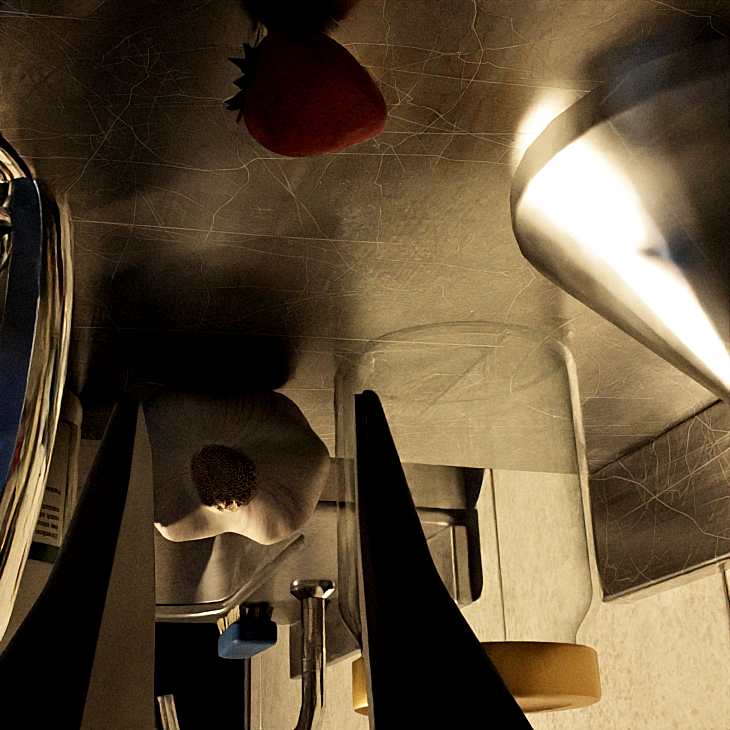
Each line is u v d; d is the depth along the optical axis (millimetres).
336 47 195
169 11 197
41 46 205
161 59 210
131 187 253
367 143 239
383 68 215
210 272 295
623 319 249
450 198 262
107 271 292
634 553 446
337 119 193
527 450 453
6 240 254
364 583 128
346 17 201
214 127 232
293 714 1005
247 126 199
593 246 238
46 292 191
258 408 357
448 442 440
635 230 227
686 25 205
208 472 345
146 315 319
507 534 606
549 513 561
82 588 111
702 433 409
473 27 204
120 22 200
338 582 809
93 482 121
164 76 215
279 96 191
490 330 337
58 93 219
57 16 198
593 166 226
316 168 248
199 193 257
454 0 197
